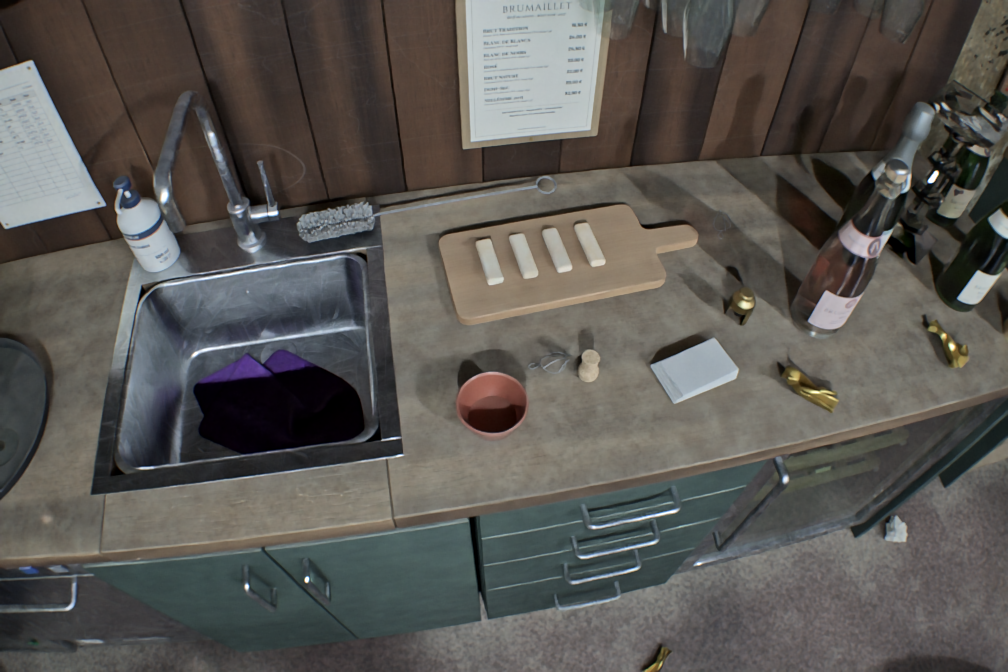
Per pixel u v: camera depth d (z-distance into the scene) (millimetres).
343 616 1244
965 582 1586
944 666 1449
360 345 1179
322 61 917
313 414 1066
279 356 1160
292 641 1379
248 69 900
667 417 887
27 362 926
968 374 927
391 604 1219
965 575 1598
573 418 887
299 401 1077
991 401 1066
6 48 752
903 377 924
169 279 1037
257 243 1061
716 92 1093
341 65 929
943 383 917
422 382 919
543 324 980
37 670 1425
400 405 897
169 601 1018
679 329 976
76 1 737
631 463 847
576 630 1566
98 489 807
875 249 818
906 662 1469
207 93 914
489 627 1571
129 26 792
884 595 1585
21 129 862
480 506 817
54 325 975
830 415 887
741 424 880
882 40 1032
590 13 922
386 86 975
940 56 1071
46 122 868
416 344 957
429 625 1432
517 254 1020
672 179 1178
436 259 1055
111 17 773
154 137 951
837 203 1154
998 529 1674
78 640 1354
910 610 1554
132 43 814
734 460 863
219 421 1072
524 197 1142
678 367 910
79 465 829
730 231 1101
